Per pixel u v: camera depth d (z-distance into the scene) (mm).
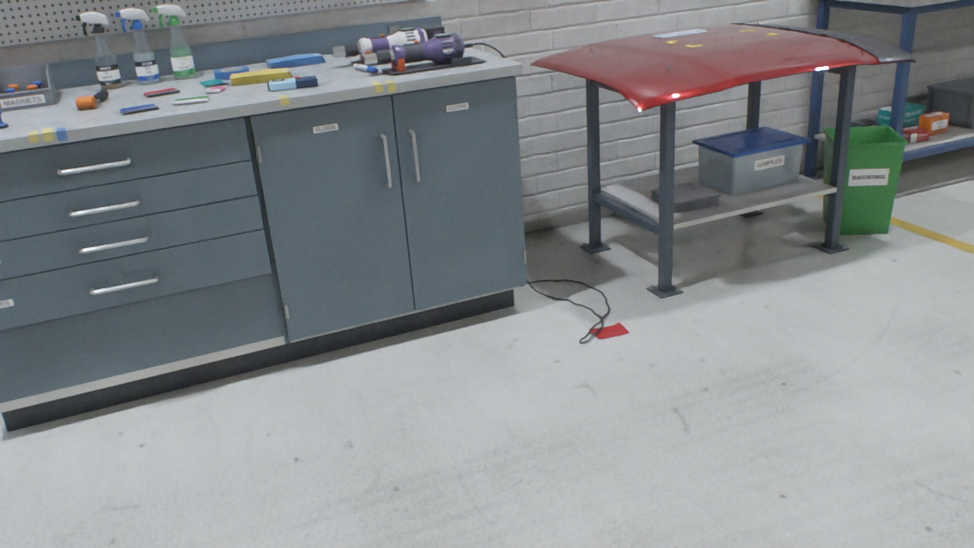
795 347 2826
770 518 2079
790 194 3386
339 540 2111
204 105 2552
